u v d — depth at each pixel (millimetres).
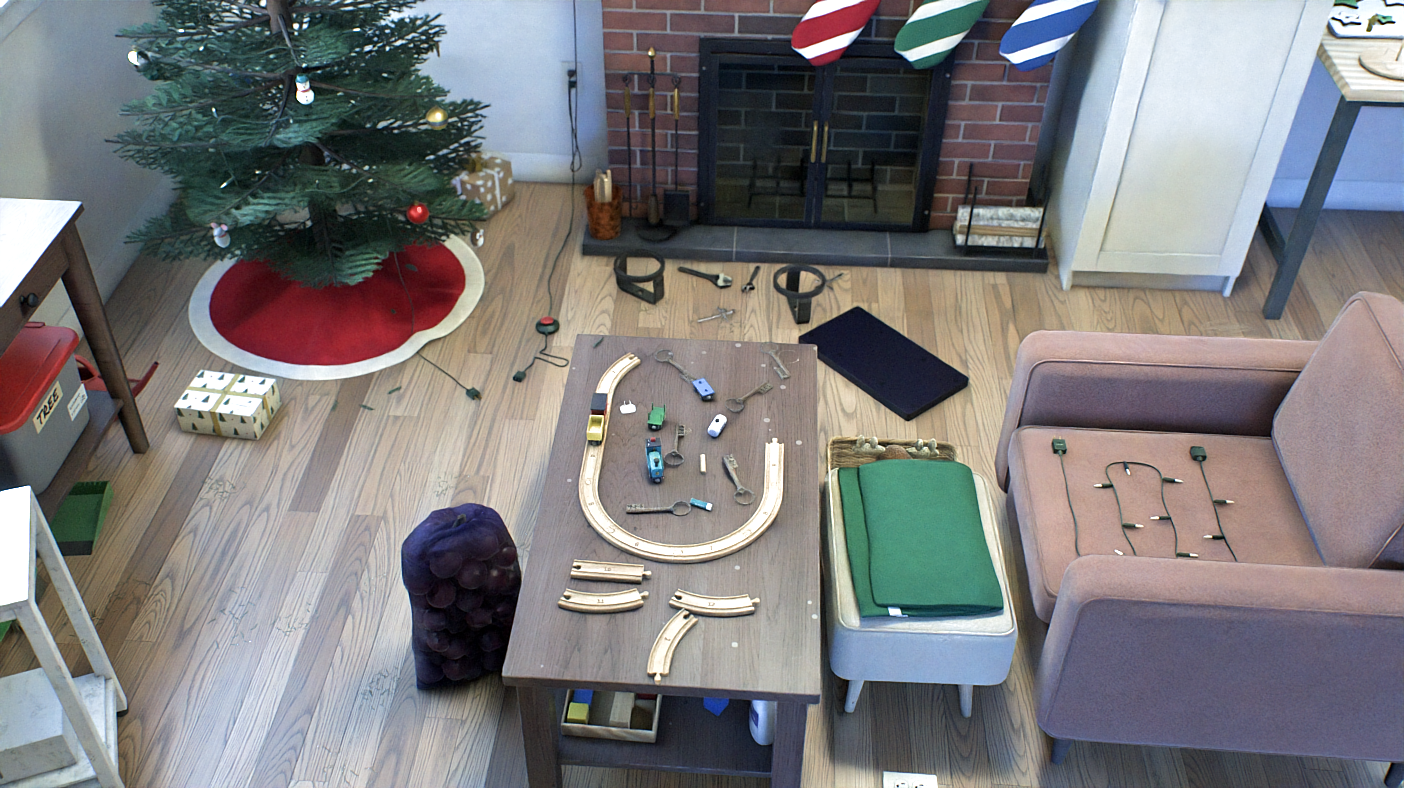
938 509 2893
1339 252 4322
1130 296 4143
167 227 3773
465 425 3681
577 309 4093
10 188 3585
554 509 2791
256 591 3223
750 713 2719
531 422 3691
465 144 4115
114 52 4114
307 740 2901
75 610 2713
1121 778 2835
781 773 2637
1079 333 3029
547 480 2858
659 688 2454
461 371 3861
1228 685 2559
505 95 4460
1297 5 3513
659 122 4152
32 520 2483
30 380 3111
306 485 3500
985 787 2815
